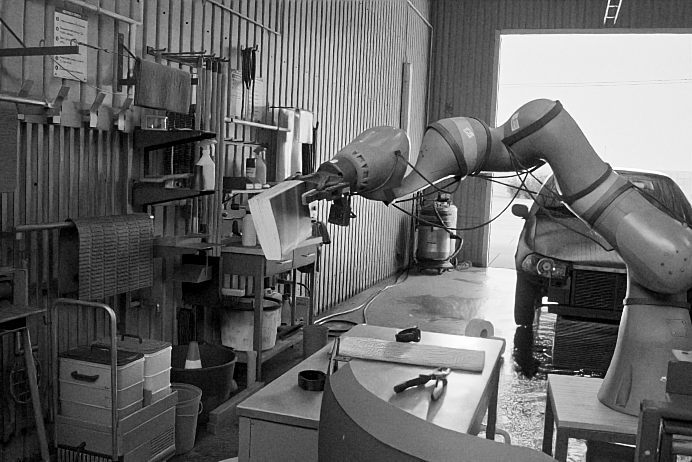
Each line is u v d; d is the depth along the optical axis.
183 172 3.575
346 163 1.390
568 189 1.558
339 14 6.176
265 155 4.882
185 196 3.244
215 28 4.071
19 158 2.675
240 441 1.329
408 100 8.574
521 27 9.594
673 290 1.471
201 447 3.143
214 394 3.433
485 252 9.972
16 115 2.203
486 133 1.526
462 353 1.765
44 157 2.819
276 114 5.006
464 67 9.892
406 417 0.830
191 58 3.664
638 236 1.476
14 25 2.593
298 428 1.289
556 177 1.573
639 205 1.500
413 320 6.135
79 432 2.545
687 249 1.436
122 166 3.252
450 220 9.058
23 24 2.652
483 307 6.908
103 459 2.518
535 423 3.642
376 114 7.553
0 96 2.013
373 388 1.465
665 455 0.597
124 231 2.978
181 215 3.856
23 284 2.270
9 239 2.653
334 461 0.834
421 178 1.538
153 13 3.461
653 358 1.504
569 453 3.248
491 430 1.947
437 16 9.969
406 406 1.358
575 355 5.121
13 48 2.418
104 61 3.126
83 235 2.720
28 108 2.241
